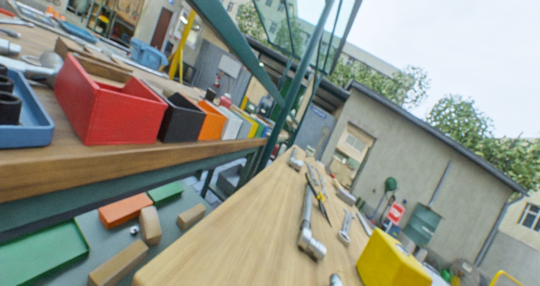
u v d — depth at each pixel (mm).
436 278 1456
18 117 127
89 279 447
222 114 493
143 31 3916
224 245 185
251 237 222
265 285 171
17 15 907
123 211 693
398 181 3911
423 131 3922
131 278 550
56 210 175
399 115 4069
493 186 3489
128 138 228
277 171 566
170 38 4673
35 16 984
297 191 505
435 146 3849
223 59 5515
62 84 202
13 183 116
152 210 780
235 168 1716
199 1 205
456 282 3309
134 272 571
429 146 3885
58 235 499
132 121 224
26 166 122
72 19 4252
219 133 487
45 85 214
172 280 125
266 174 476
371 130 4236
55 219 208
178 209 953
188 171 424
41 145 139
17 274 362
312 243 257
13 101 125
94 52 371
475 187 3600
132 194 332
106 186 230
